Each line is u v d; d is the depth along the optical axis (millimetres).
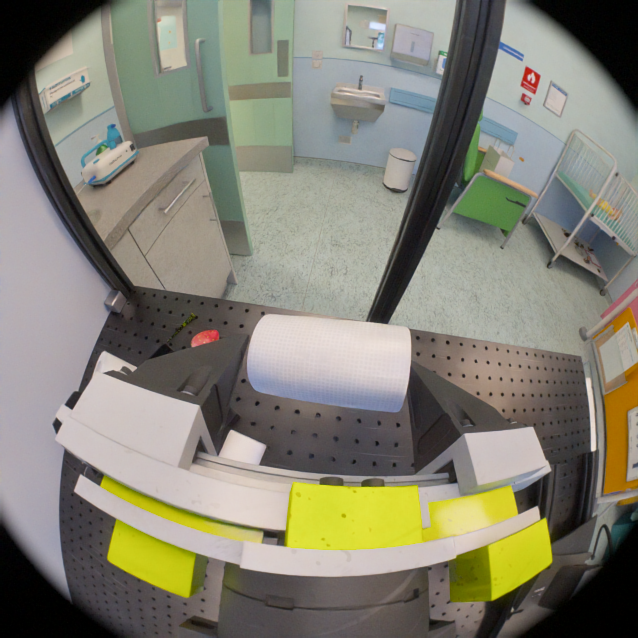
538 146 1383
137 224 579
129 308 360
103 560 135
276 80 1393
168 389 71
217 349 106
